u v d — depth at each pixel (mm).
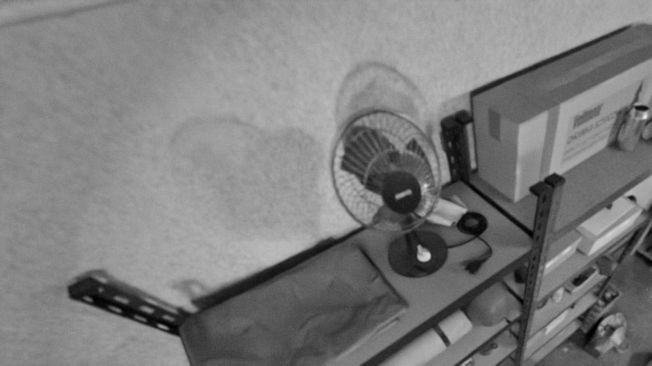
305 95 493
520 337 1249
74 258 448
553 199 595
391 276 660
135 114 391
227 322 559
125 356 594
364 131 423
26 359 495
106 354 569
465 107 703
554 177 572
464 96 682
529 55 718
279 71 452
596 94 689
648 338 2412
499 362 1326
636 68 724
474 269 653
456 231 727
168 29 362
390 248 678
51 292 458
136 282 520
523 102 634
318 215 652
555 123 662
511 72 718
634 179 822
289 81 468
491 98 643
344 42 478
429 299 630
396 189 447
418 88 603
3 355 473
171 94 399
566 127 699
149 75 377
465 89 671
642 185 1969
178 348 655
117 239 465
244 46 412
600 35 821
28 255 416
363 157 418
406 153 464
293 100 487
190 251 541
